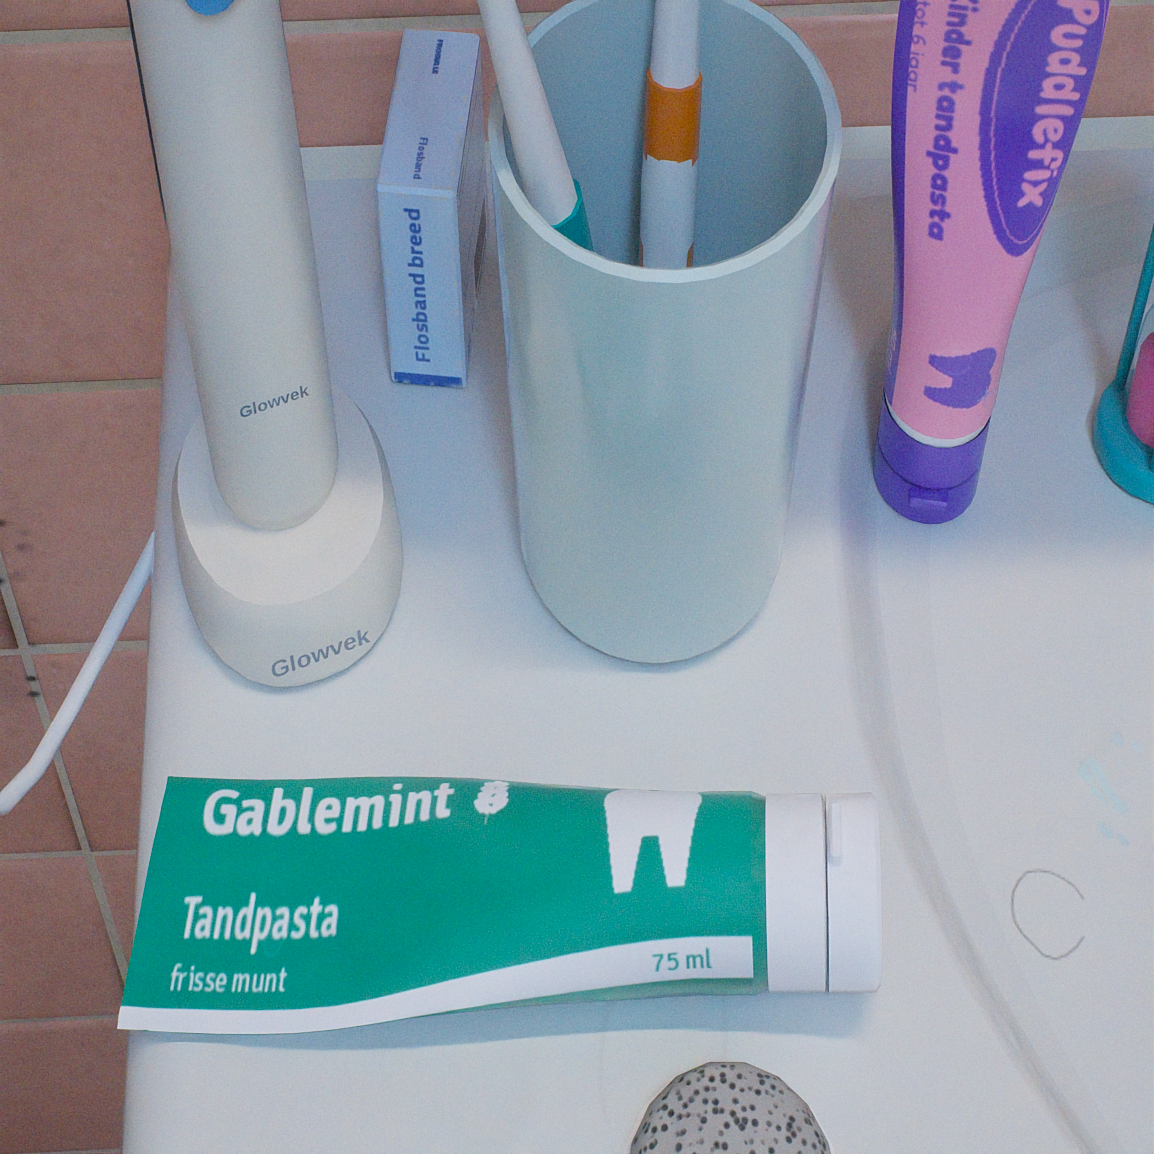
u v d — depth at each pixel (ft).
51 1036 2.628
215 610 1.328
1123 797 1.356
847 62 1.614
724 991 1.187
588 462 1.230
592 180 1.332
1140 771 1.368
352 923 1.228
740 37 1.253
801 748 1.331
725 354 1.154
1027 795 1.357
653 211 1.289
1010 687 1.407
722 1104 1.136
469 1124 1.182
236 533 1.341
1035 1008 1.267
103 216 1.688
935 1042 1.210
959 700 1.401
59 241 1.704
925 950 1.246
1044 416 1.551
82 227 1.695
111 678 2.117
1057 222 1.625
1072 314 1.613
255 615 1.315
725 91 1.284
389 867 1.242
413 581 1.411
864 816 1.169
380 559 1.347
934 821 1.345
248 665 1.341
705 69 1.281
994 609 1.446
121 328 1.776
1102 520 1.493
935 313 1.353
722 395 1.178
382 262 1.434
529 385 1.233
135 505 1.937
